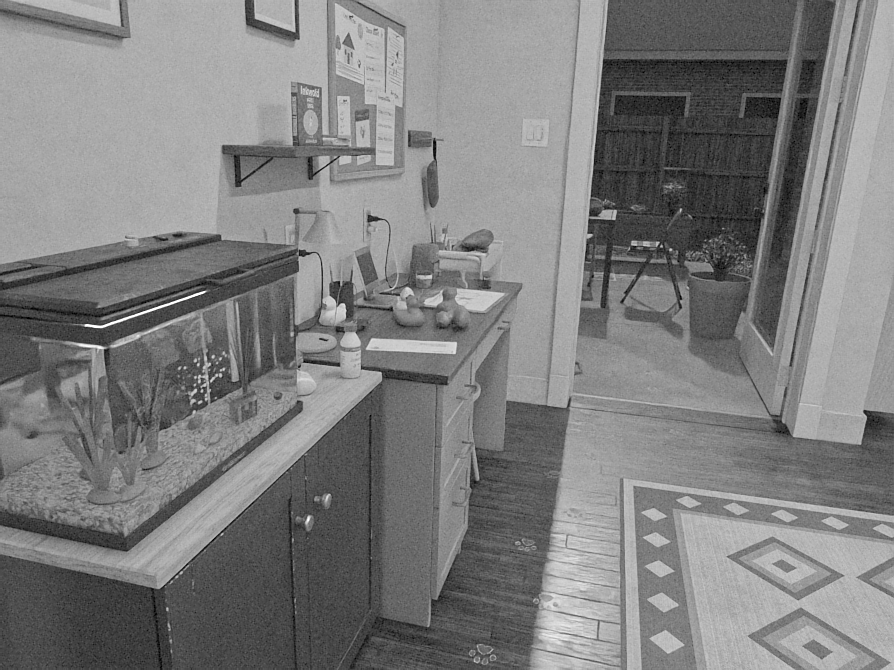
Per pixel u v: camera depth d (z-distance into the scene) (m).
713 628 1.887
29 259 0.987
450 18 3.107
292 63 1.838
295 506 1.214
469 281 2.729
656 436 3.141
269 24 1.671
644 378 3.926
